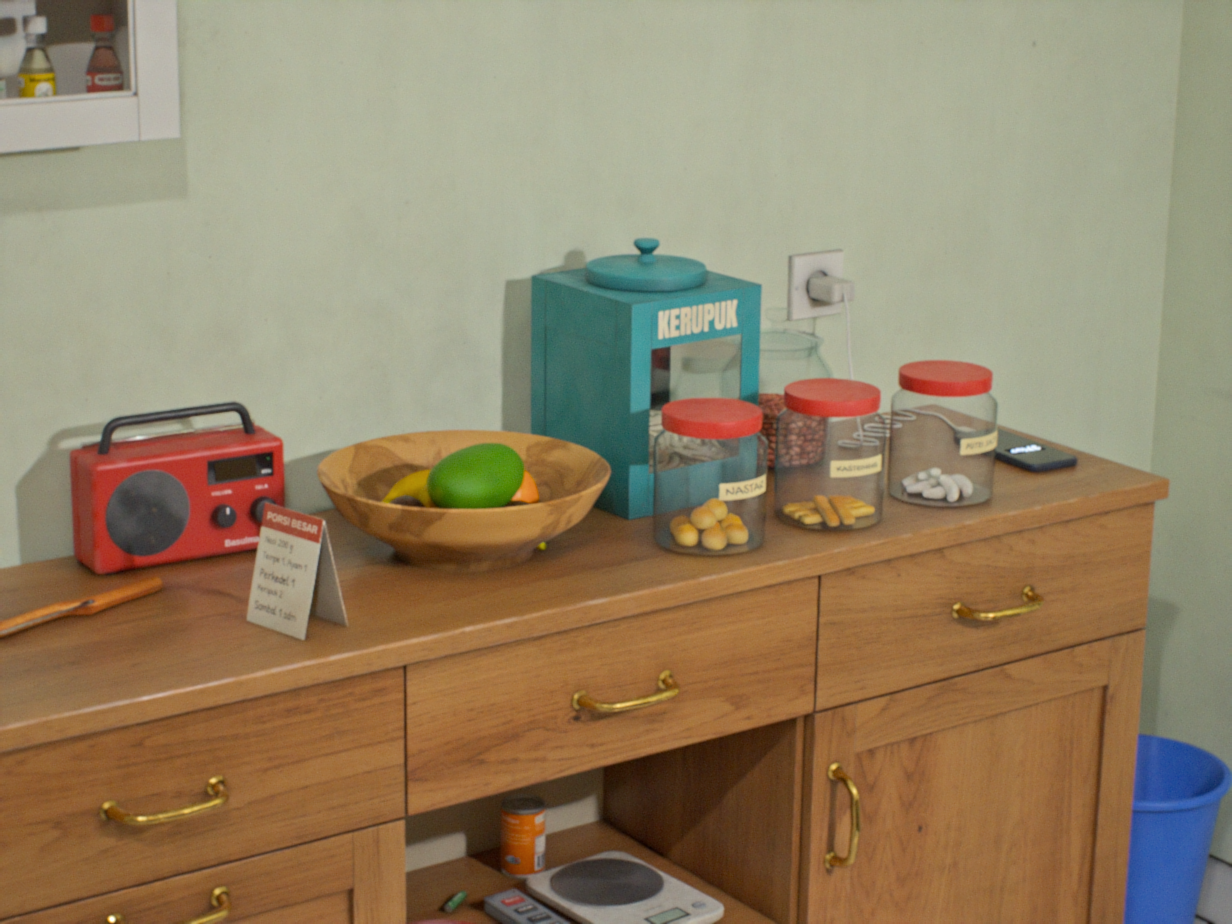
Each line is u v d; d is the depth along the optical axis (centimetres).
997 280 348.1
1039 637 304.6
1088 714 314.1
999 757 306.6
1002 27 338.0
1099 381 364.1
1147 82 355.9
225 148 277.2
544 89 299.0
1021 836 312.2
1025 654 303.9
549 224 303.8
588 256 308.1
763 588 277.6
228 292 281.5
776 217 323.4
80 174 268.3
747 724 280.9
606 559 276.4
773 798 293.6
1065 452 316.9
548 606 261.3
